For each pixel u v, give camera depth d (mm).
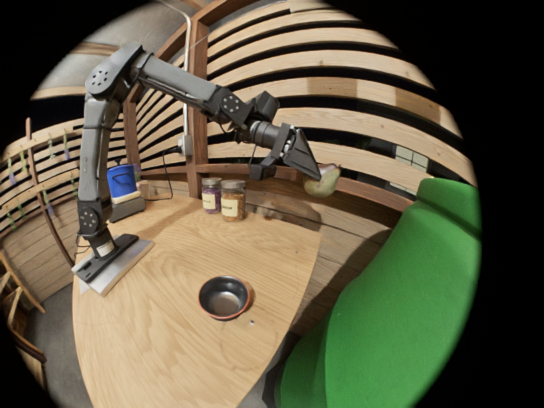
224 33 227
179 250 312
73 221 925
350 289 202
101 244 217
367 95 164
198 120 513
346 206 368
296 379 190
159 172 878
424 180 67
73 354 380
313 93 261
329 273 497
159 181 1117
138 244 303
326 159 349
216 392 89
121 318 150
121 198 460
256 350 134
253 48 244
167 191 1082
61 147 546
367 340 87
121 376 80
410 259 73
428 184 57
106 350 100
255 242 343
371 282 135
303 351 242
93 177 159
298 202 476
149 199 725
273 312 180
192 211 537
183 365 113
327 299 544
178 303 191
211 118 220
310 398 115
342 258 438
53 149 474
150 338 135
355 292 169
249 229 402
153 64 102
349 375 80
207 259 286
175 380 95
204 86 161
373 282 129
